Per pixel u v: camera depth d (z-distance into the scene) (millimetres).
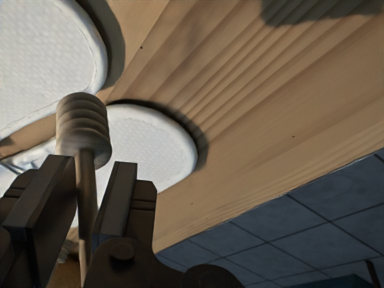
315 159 220
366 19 144
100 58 181
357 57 158
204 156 243
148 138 229
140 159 251
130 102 216
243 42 165
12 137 279
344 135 198
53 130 258
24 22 173
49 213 90
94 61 184
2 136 262
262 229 1843
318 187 1444
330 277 2143
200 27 164
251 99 192
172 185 283
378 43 151
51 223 92
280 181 246
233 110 202
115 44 183
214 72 183
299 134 205
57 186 95
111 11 168
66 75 197
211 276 70
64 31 172
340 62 162
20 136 275
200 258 2369
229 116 206
